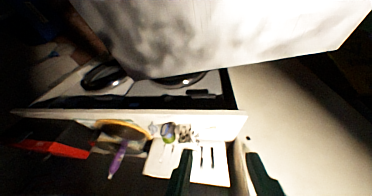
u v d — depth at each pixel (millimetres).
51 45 1154
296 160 423
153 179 836
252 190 387
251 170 92
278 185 74
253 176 88
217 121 410
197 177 475
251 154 101
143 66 332
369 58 654
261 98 644
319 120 509
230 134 493
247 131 528
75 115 529
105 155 1026
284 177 396
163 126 460
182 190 83
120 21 241
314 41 228
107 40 280
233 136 507
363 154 404
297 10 194
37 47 1057
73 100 726
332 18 197
